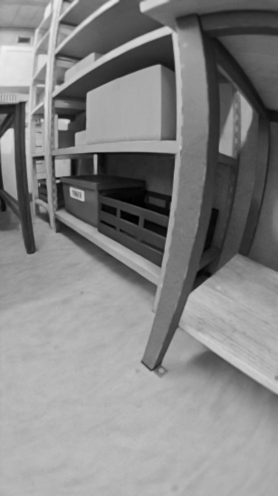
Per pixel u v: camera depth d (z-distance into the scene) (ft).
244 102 1.455
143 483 0.439
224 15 0.226
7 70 4.486
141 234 2.083
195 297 1.331
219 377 1.157
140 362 1.413
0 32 3.684
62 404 1.044
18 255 3.075
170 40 0.995
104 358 1.460
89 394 1.141
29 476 0.441
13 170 5.781
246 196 1.909
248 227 1.803
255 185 1.604
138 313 1.966
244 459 0.375
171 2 0.271
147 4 0.338
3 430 0.746
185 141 0.689
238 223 2.095
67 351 1.513
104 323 1.840
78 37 1.877
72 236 3.823
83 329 1.761
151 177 3.156
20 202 2.698
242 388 0.989
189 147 0.684
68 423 0.902
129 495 0.351
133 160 3.387
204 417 0.857
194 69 0.501
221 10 0.211
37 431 0.806
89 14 1.771
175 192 1.405
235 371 1.167
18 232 4.009
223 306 1.211
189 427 0.810
